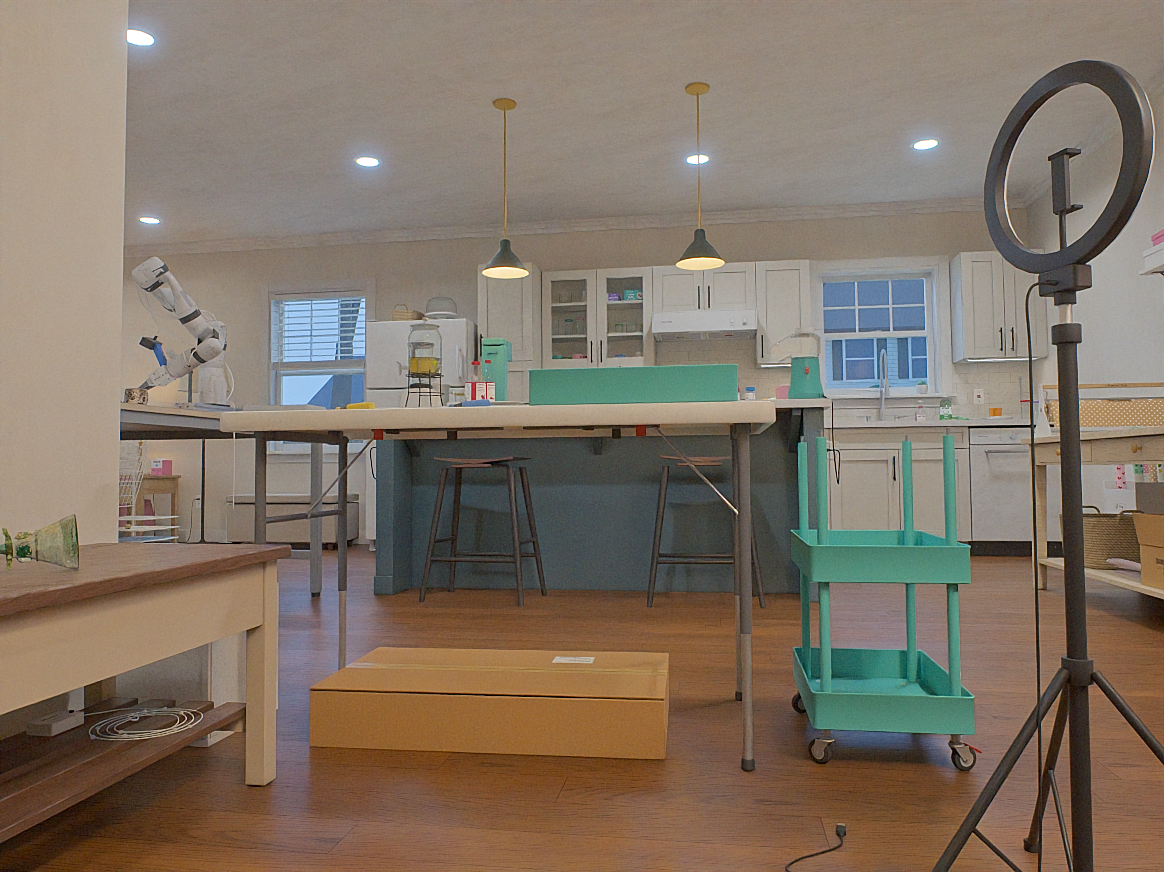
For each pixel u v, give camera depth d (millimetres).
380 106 4543
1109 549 3587
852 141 5082
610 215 6539
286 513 6360
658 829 1392
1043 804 1222
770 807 1478
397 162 5374
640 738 1732
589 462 4174
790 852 1304
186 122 4724
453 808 1485
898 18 3684
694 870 1248
